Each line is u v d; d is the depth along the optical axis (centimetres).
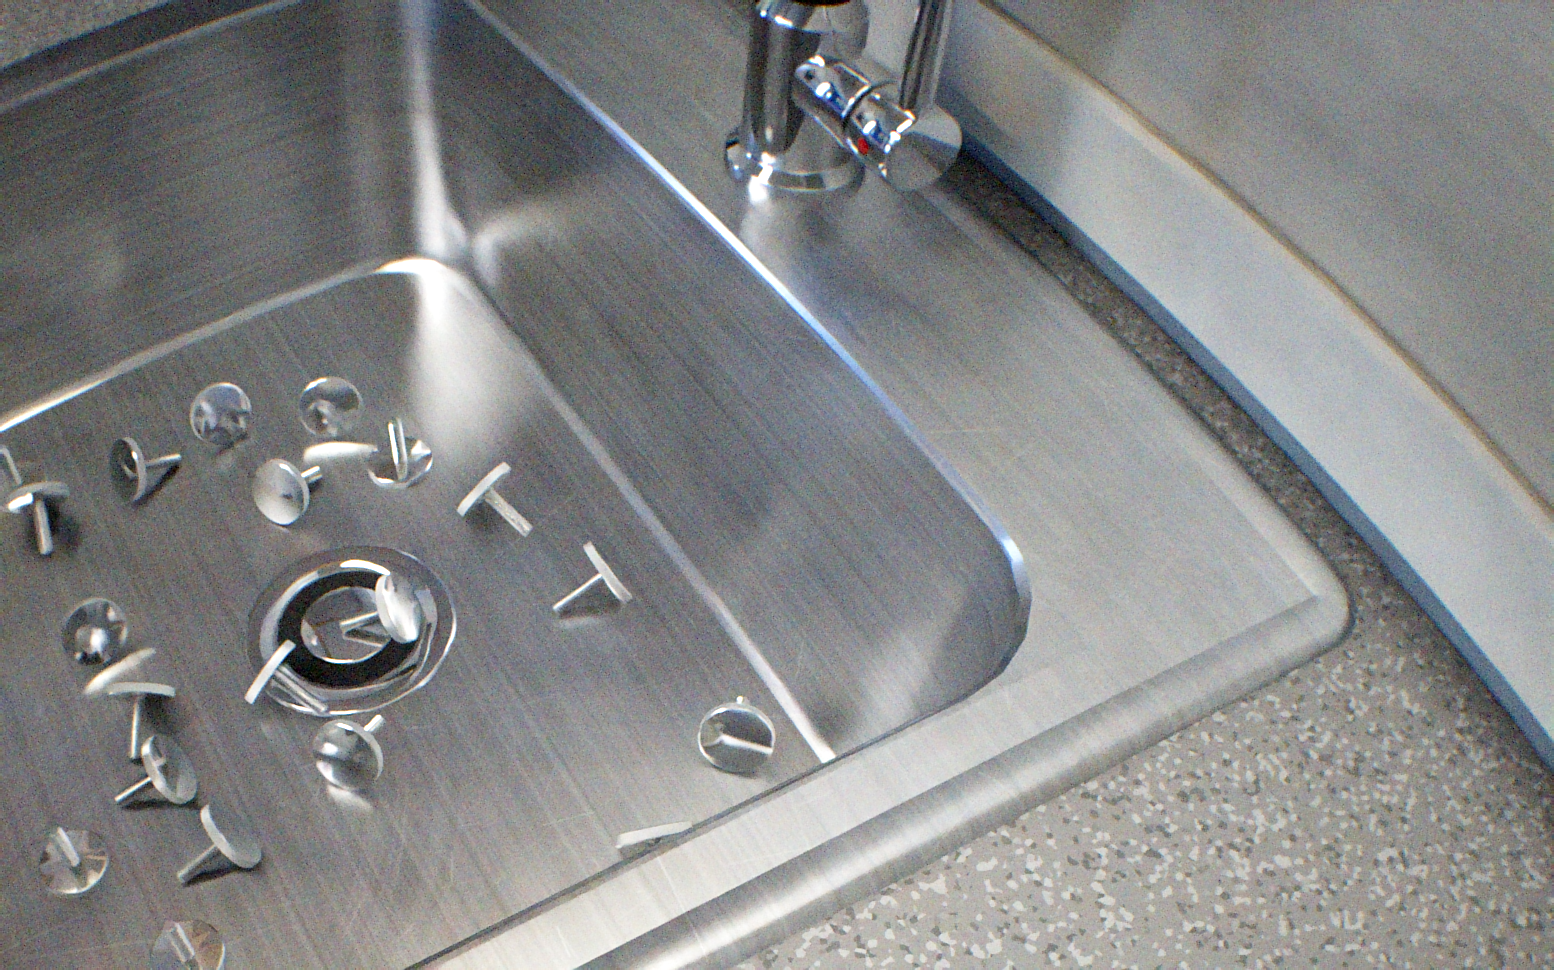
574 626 63.0
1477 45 29.0
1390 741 41.3
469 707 61.4
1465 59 29.7
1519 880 39.5
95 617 60.9
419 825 59.2
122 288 66.1
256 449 67.3
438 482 66.3
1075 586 43.0
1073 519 44.0
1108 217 46.0
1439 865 39.6
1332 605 42.8
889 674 53.8
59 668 62.4
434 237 70.9
